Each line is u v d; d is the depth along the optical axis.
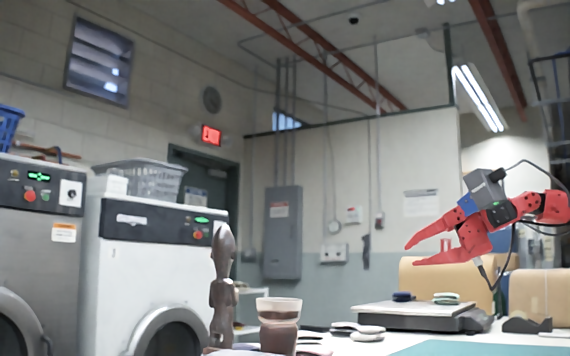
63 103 3.253
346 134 4.347
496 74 5.049
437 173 3.816
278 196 4.543
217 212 2.609
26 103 3.006
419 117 3.977
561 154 5.907
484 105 5.223
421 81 5.375
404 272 1.954
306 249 4.389
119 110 3.682
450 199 3.722
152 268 2.188
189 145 4.329
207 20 4.093
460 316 1.409
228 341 0.934
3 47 2.875
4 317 1.537
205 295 2.472
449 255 0.573
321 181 4.416
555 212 0.529
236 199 4.820
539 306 1.456
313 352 0.971
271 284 4.541
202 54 4.573
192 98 4.410
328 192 4.357
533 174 5.815
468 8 3.727
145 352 2.044
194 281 2.413
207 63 4.626
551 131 5.356
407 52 4.634
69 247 1.830
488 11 3.684
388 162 4.074
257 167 4.859
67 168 1.851
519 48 4.377
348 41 4.452
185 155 4.353
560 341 1.194
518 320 1.376
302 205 4.481
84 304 1.971
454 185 3.721
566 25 3.849
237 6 3.300
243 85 5.097
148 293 2.152
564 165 8.590
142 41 3.930
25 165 1.685
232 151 4.849
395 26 4.116
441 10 3.792
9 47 2.912
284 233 4.439
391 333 1.465
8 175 1.624
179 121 4.244
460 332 1.451
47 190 1.756
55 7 3.223
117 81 3.777
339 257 4.135
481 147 6.255
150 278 2.172
